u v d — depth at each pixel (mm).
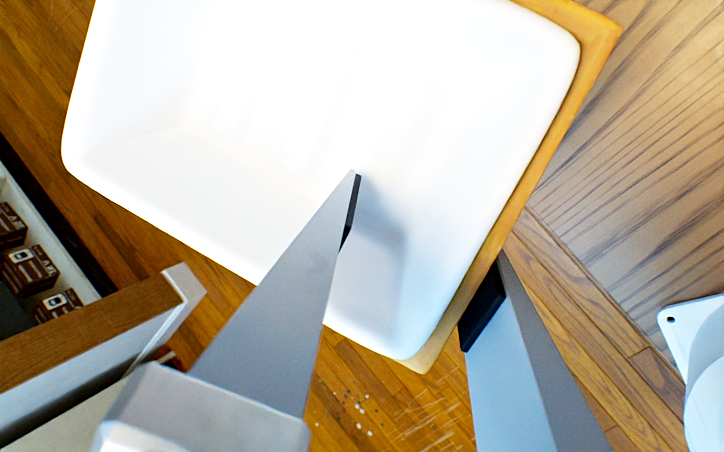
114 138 161
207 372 71
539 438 95
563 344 1239
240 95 163
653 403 1175
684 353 383
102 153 159
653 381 1162
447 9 122
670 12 339
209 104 170
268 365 77
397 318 144
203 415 62
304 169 163
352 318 143
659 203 371
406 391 1496
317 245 110
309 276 100
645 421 1194
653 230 377
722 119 341
